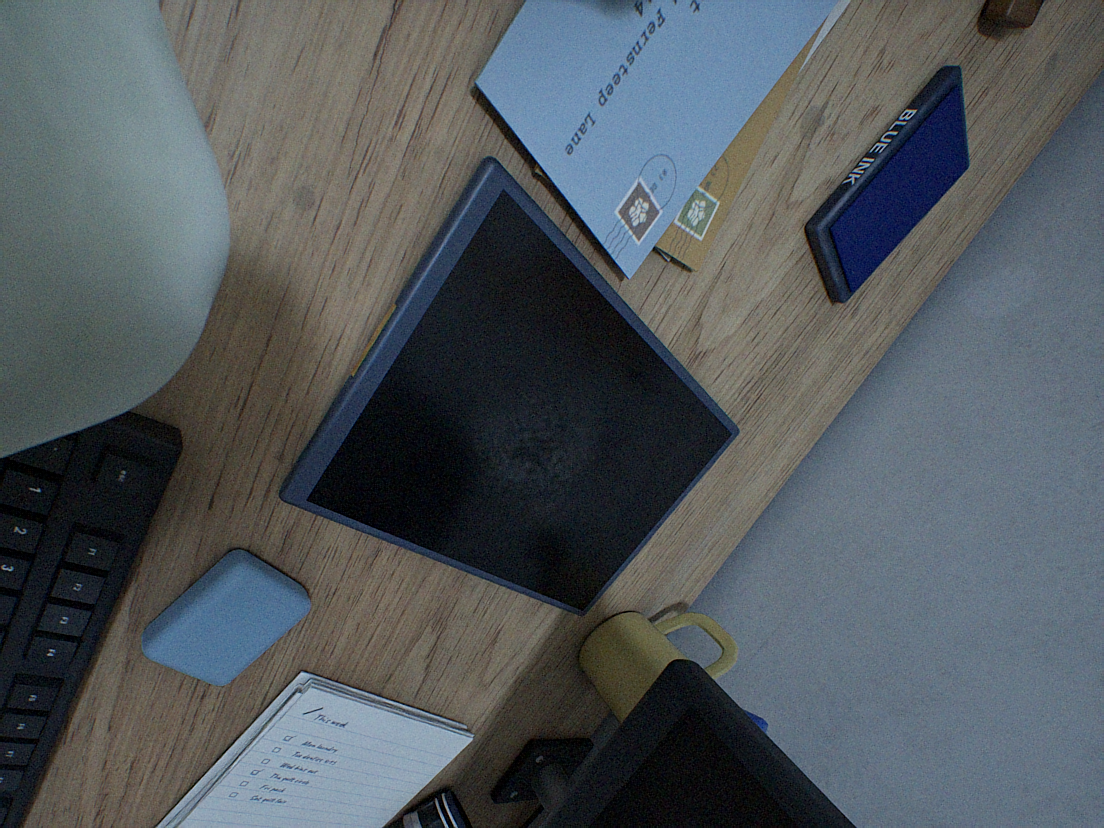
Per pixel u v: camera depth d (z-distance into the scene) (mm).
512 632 434
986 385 408
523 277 268
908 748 408
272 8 188
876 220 340
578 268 278
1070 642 356
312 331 250
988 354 410
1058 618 361
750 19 249
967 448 410
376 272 247
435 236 247
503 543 363
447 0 206
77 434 216
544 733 546
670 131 261
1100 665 345
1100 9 341
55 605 244
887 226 347
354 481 290
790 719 470
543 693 504
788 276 353
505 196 244
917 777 402
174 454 235
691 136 267
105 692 307
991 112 349
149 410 239
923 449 430
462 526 340
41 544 233
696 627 546
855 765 431
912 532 427
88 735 318
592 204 262
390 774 448
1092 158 384
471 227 246
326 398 269
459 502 328
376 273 248
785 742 470
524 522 360
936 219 381
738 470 443
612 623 472
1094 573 353
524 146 237
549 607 437
